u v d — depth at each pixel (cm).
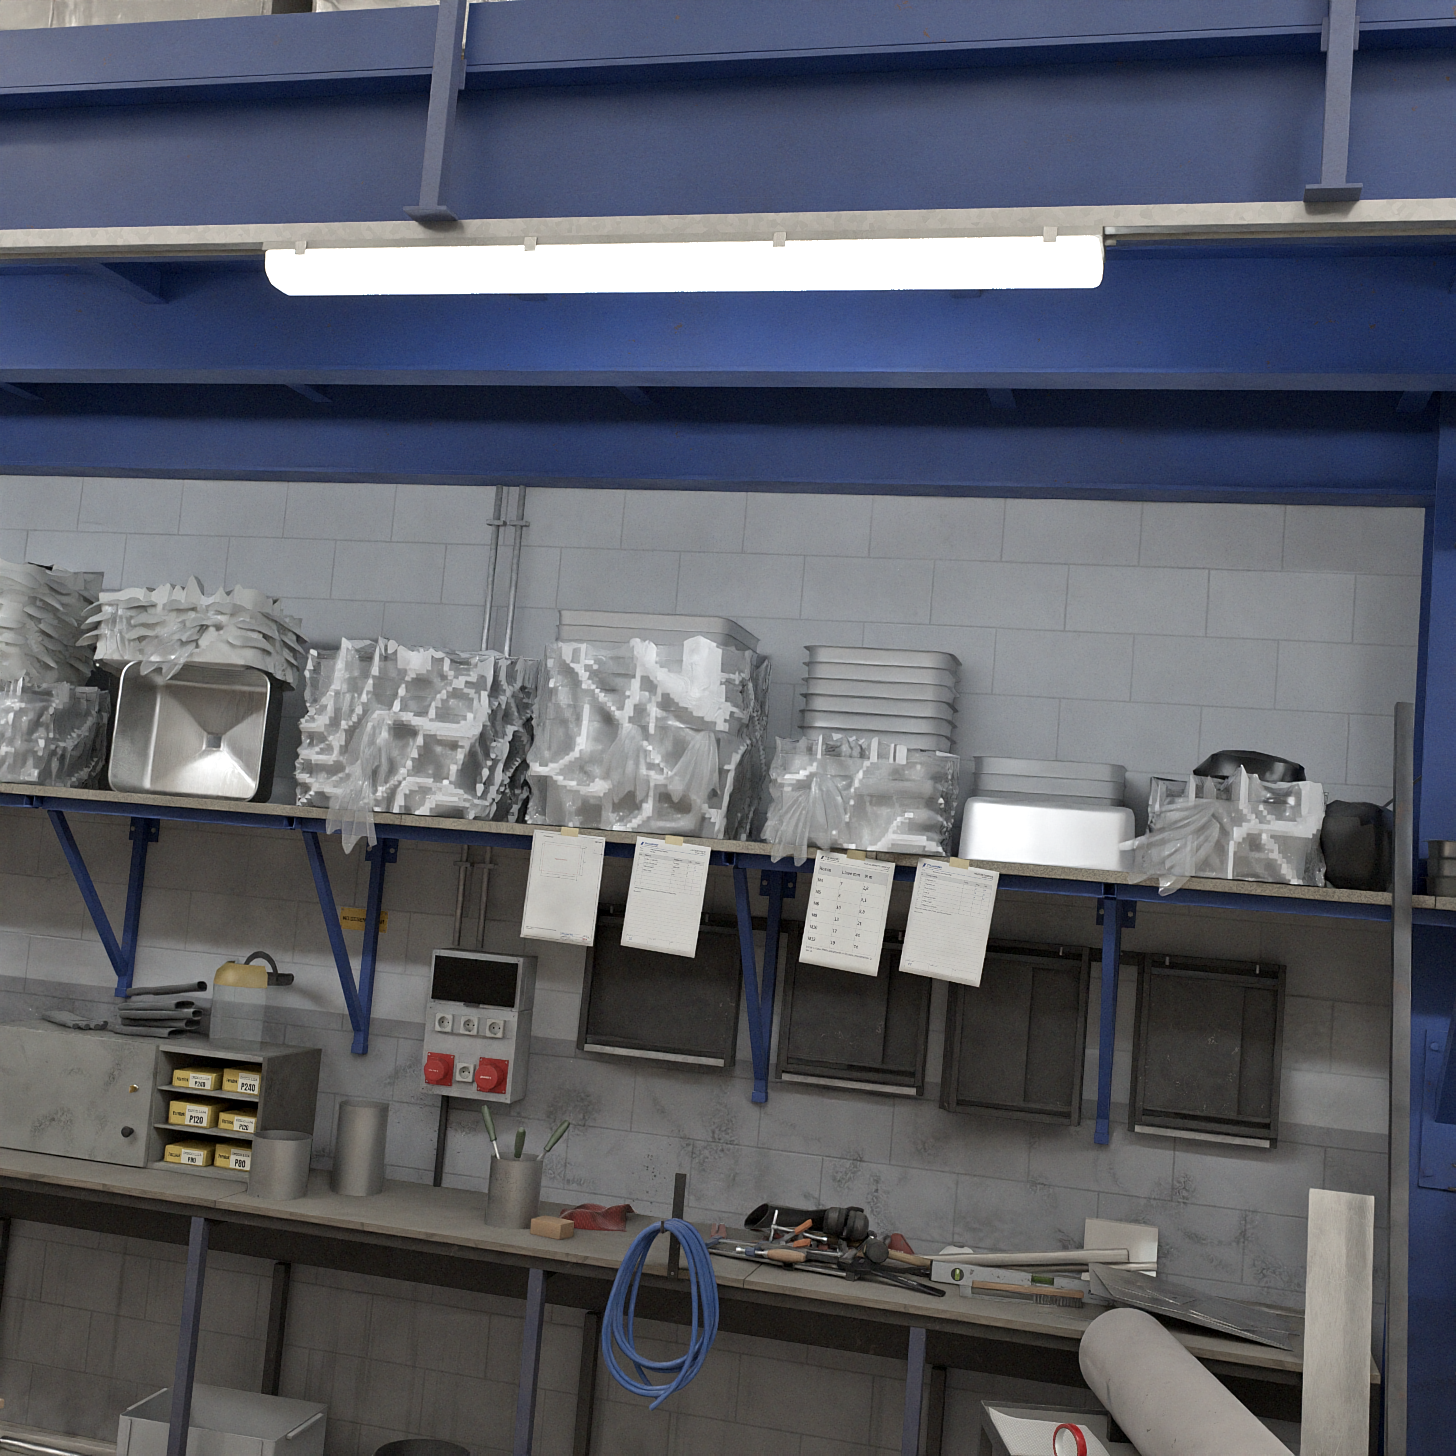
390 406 551.3
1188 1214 472.3
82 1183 495.1
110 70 353.3
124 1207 555.4
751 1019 491.2
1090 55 304.2
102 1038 526.0
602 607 535.4
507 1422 516.8
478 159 336.8
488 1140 527.4
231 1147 519.2
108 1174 505.8
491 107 337.2
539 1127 523.6
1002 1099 477.5
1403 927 402.3
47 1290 561.9
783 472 514.5
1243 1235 468.1
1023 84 309.6
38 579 533.5
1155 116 302.7
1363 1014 465.8
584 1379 505.8
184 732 535.0
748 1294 444.6
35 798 511.9
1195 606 488.4
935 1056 494.6
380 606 555.5
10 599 524.9
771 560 522.6
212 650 506.3
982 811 438.1
